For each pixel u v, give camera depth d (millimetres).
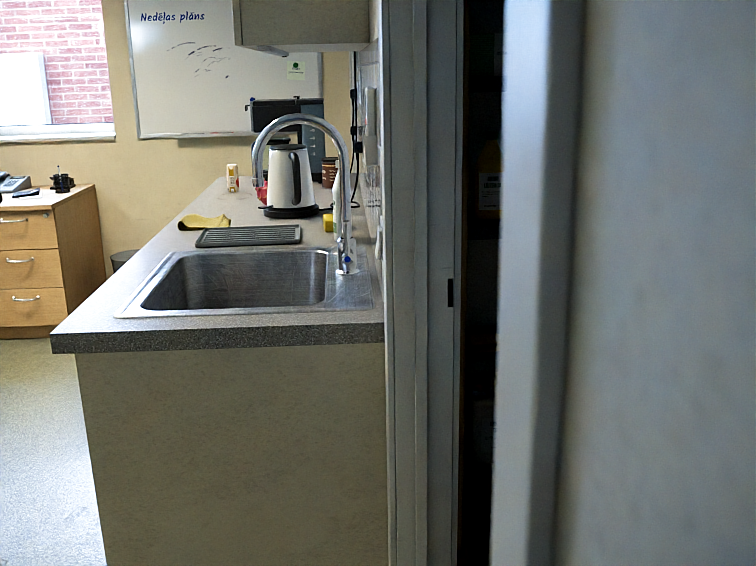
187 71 4198
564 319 263
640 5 192
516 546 305
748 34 142
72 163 4319
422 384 1242
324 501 1448
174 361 1351
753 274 143
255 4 1701
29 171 4319
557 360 268
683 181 172
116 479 1412
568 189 250
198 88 4227
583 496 254
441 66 1112
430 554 1351
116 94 4224
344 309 1416
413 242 1186
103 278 4452
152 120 4264
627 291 209
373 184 1687
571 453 267
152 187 4382
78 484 2516
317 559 1484
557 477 282
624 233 210
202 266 1886
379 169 1411
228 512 1444
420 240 1173
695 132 165
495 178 2121
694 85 165
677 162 175
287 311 1411
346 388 1383
